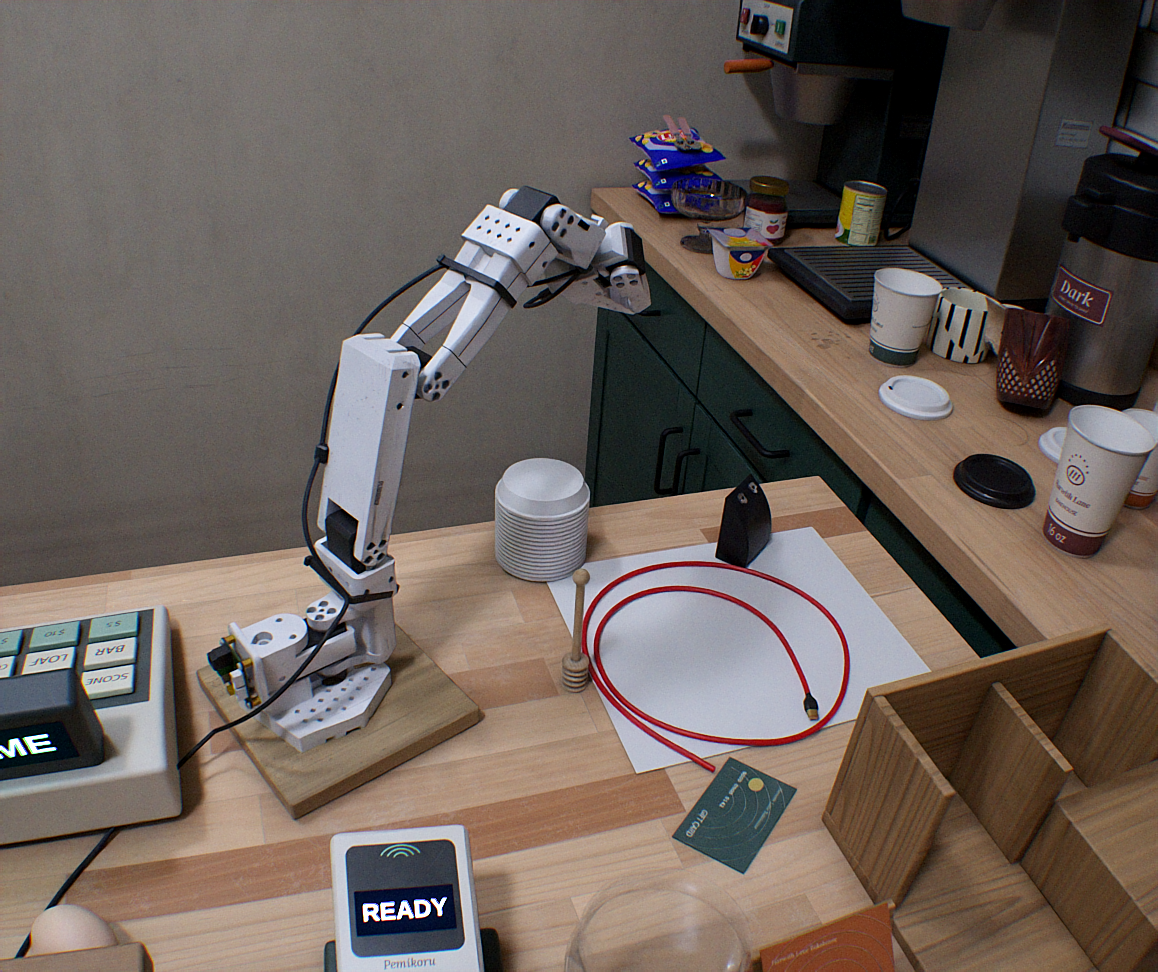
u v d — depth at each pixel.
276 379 1.827
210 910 0.550
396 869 0.494
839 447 1.127
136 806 0.578
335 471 0.630
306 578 0.824
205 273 1.666
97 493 1.819
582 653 0.738
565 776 0.669
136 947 0.371
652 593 0.840
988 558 0.919
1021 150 1.308
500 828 0.627
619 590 0.842
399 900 0.484
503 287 0.616
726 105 1.820
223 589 0.802
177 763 0.624
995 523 0.971
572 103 1.723
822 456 1.196
